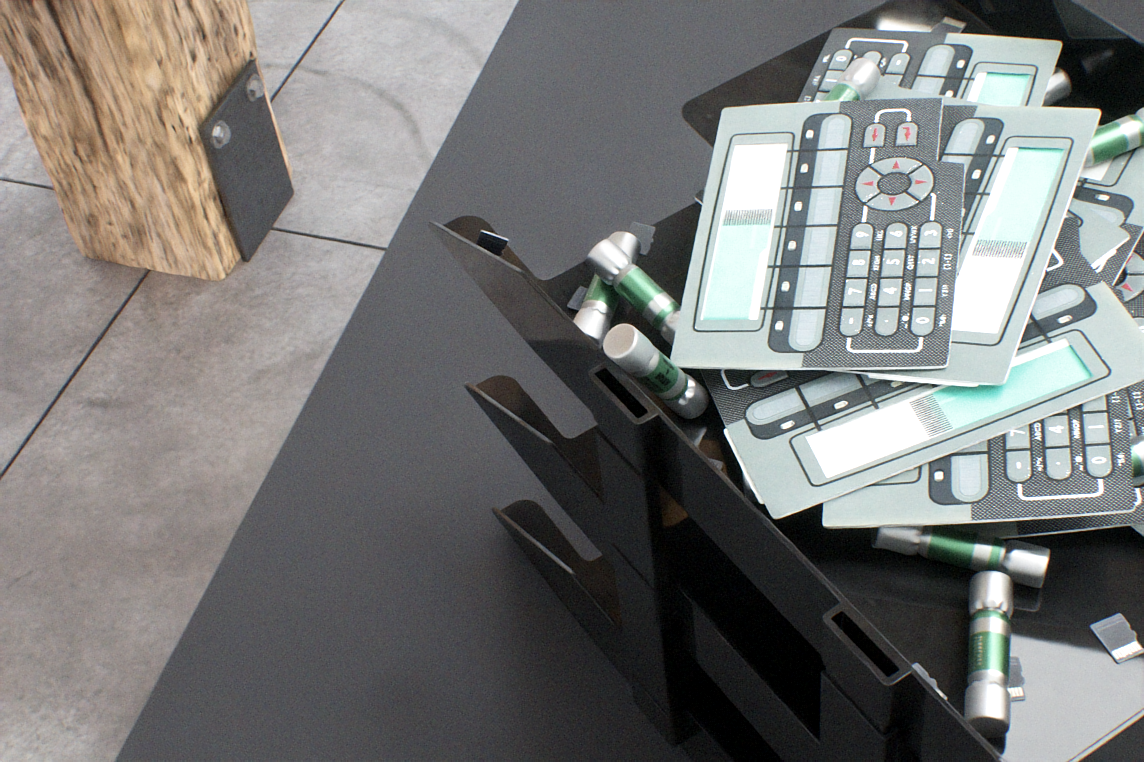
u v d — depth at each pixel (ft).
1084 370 1.861
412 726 2.486
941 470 1.825
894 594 1.819
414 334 3.016
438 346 2.990
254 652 2.602
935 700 1.579
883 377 1.924
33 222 7.942
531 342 2.094
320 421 2.902
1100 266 1.996
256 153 7.474
